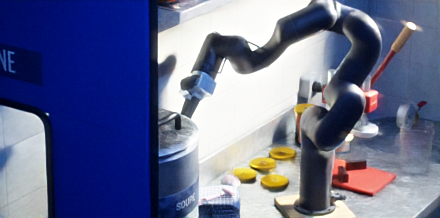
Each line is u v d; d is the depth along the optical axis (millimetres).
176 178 2738
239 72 3399
